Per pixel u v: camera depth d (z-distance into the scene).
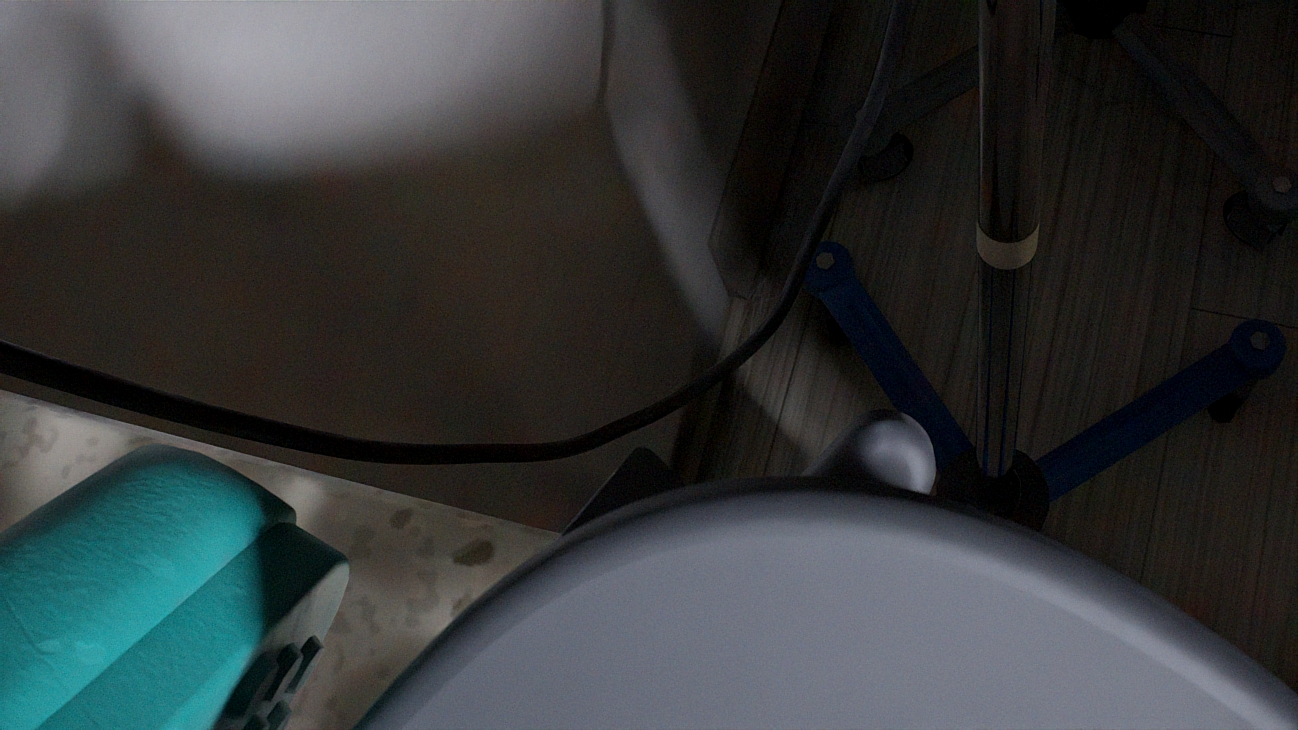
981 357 0.681
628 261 0.910
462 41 0.627
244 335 0.510
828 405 1.118
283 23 0.492
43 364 0.248
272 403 0.538
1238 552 1.010
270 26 0.485
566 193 0.785
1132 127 1.152
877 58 1.226
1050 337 1.100
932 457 0.064
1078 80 1.178
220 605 0.052
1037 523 0.925
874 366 1.027
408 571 0.150
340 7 0.525
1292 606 0.987
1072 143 1.158
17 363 0.242
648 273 0.955
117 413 0.447
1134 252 1.111
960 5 1.229
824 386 1.125
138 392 0.274
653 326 0.990
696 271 1.067
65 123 0.396
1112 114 1.160
